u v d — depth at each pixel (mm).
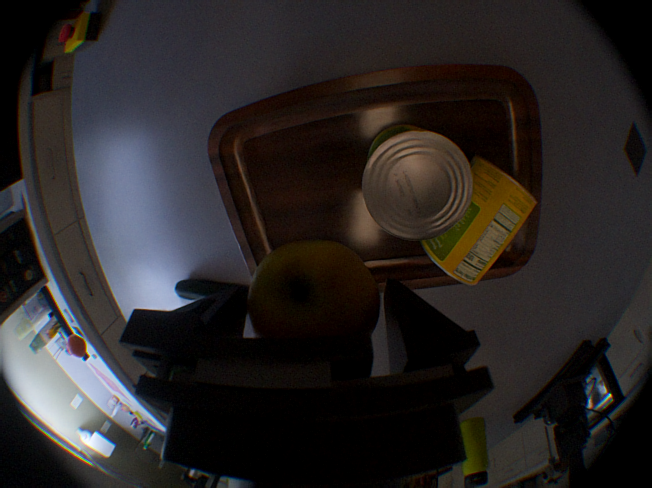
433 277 279
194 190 329
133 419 1233
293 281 120
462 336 91
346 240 301
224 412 51
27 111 271
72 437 643
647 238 190
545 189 235
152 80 260
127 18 205
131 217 381
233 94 260
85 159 346
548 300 301
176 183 330
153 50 236
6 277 347
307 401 55
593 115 167
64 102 427
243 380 61
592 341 318
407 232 176
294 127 252
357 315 108
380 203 171
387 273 301
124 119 294
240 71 245
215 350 66
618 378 533
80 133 320
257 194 295
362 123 238
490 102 198
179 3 199
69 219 584
